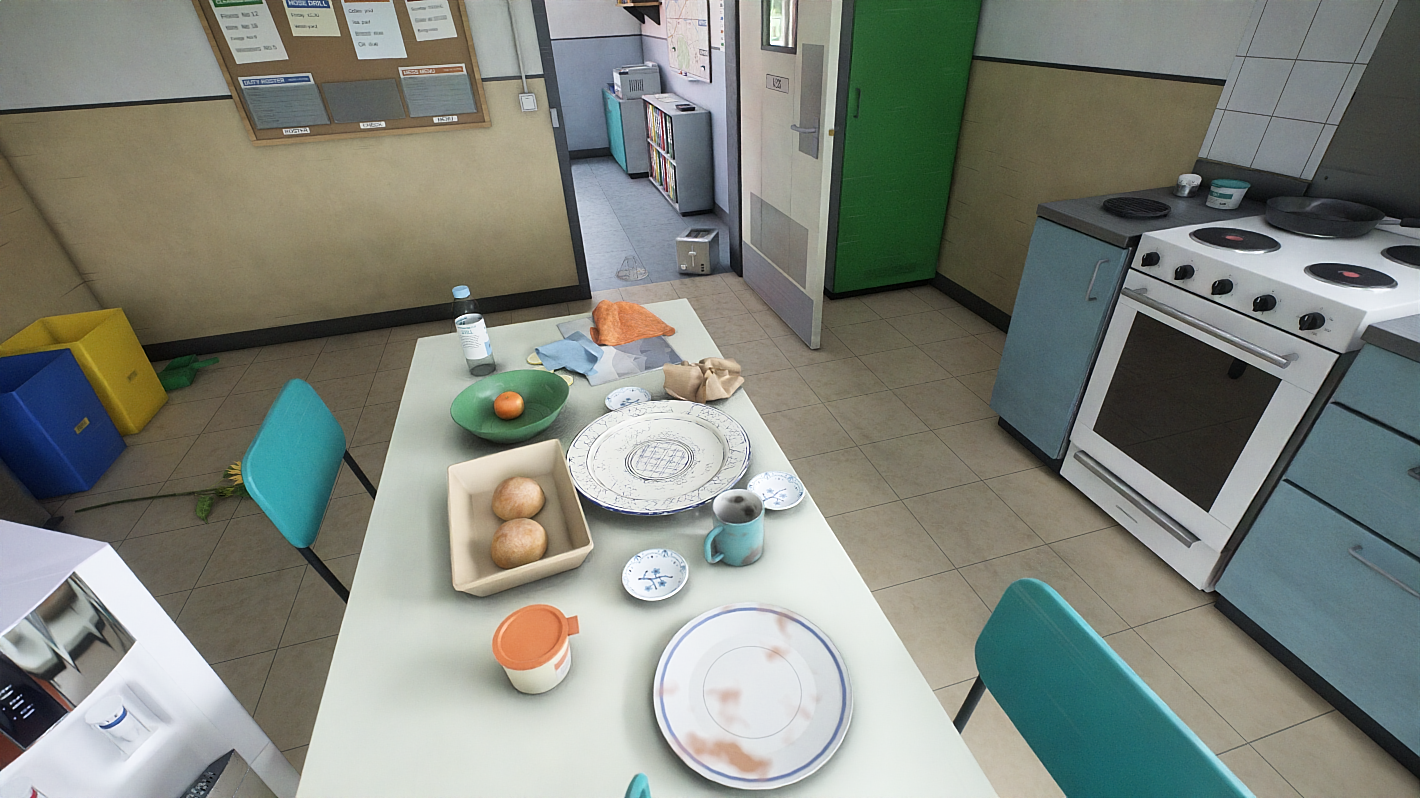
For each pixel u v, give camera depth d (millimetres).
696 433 1230
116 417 2627
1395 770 1368
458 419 1232
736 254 3909
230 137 2849
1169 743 629
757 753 713
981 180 3134
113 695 813
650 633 863
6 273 2568
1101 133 2428
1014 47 2772
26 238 2699
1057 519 2050
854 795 679
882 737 731
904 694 774
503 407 1284
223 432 2672
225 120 2812
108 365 2566
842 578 932
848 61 2895
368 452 2510
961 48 2983
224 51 2676
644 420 1265
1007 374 2296
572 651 844
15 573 724
